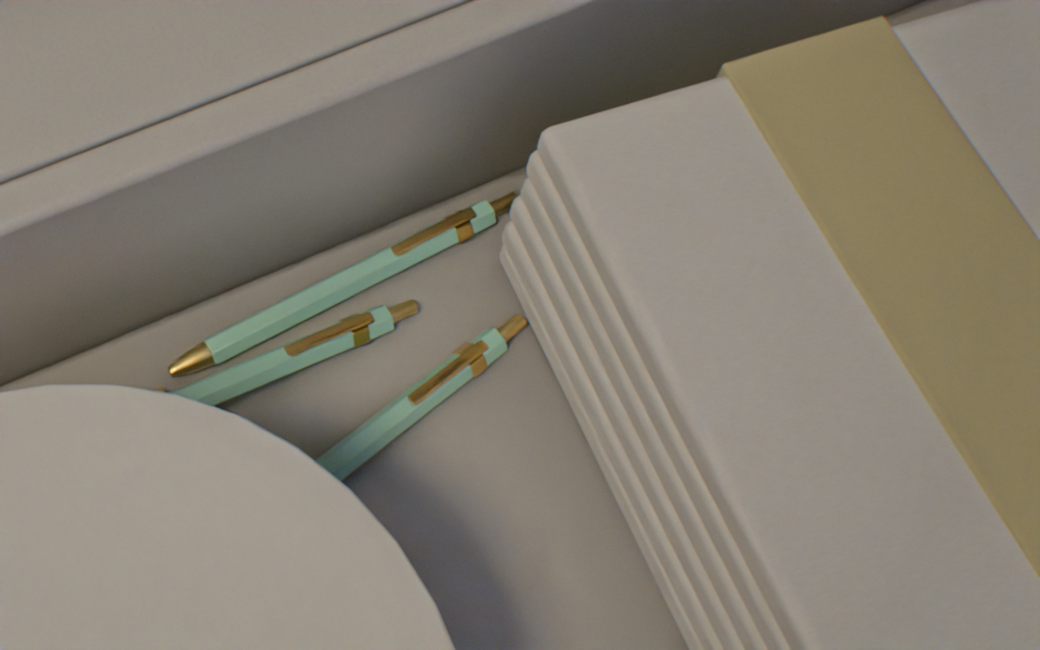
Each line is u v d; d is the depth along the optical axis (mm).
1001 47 427
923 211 401
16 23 419
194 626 312
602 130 414
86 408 334
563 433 456
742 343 384
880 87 420
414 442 455
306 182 442
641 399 400
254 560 319
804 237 398
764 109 416
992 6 434
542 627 428
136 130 404
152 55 414
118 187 396
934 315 386
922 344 382
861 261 394
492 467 451
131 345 470
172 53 415
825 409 375
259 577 317
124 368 466
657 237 398
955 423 372
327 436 456
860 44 426
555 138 413
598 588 434
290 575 317
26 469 328
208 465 329
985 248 395
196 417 333
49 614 313
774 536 360
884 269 392
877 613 351
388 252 476
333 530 321
